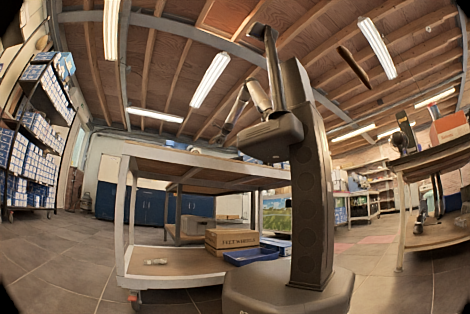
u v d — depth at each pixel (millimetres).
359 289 585
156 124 4688
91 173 3731
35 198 844
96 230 1670
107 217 2606
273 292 407
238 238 1110
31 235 470
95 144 3959
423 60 1386
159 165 977
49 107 1071
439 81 1536
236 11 1630
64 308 169
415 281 360
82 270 555
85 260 704
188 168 1032
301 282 424
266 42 663
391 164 797
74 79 2108
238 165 888
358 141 5509
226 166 850
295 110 599
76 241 966
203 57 2453
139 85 2950
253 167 937
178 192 1344
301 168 536
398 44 1432
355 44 1831
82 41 1423
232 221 5867
